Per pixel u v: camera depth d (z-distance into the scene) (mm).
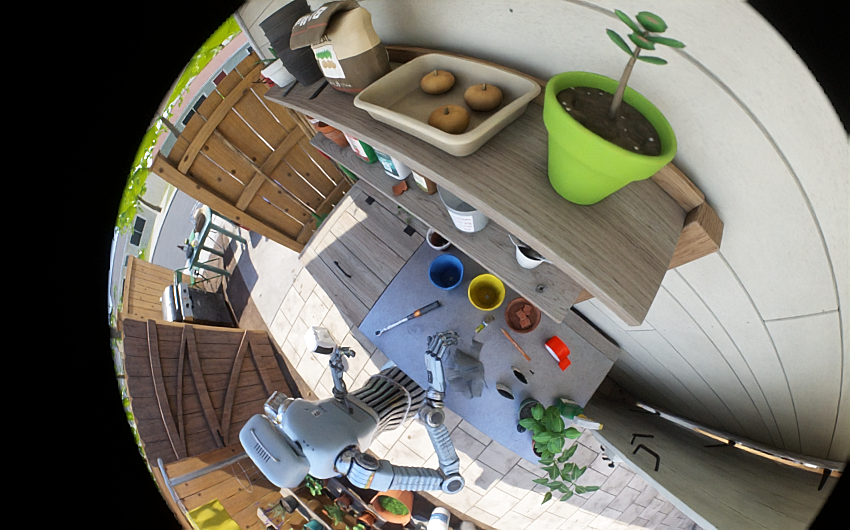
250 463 945
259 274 1751
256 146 700
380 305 891
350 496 1245
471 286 804
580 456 1624
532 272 486
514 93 202
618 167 115
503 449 1625
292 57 141
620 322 728
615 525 1483
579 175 148
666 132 114
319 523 866
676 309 435
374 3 126
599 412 1189
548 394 862
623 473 1595
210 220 1098
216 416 620
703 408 743
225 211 714
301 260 907
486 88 188
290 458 295
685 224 201
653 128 124
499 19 144
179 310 759
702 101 109
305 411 509
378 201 960
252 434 255
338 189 1605
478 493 1553
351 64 152
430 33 194
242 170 706
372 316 883
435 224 496
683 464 498
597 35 117
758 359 284
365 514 1181
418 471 609
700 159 167
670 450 641
